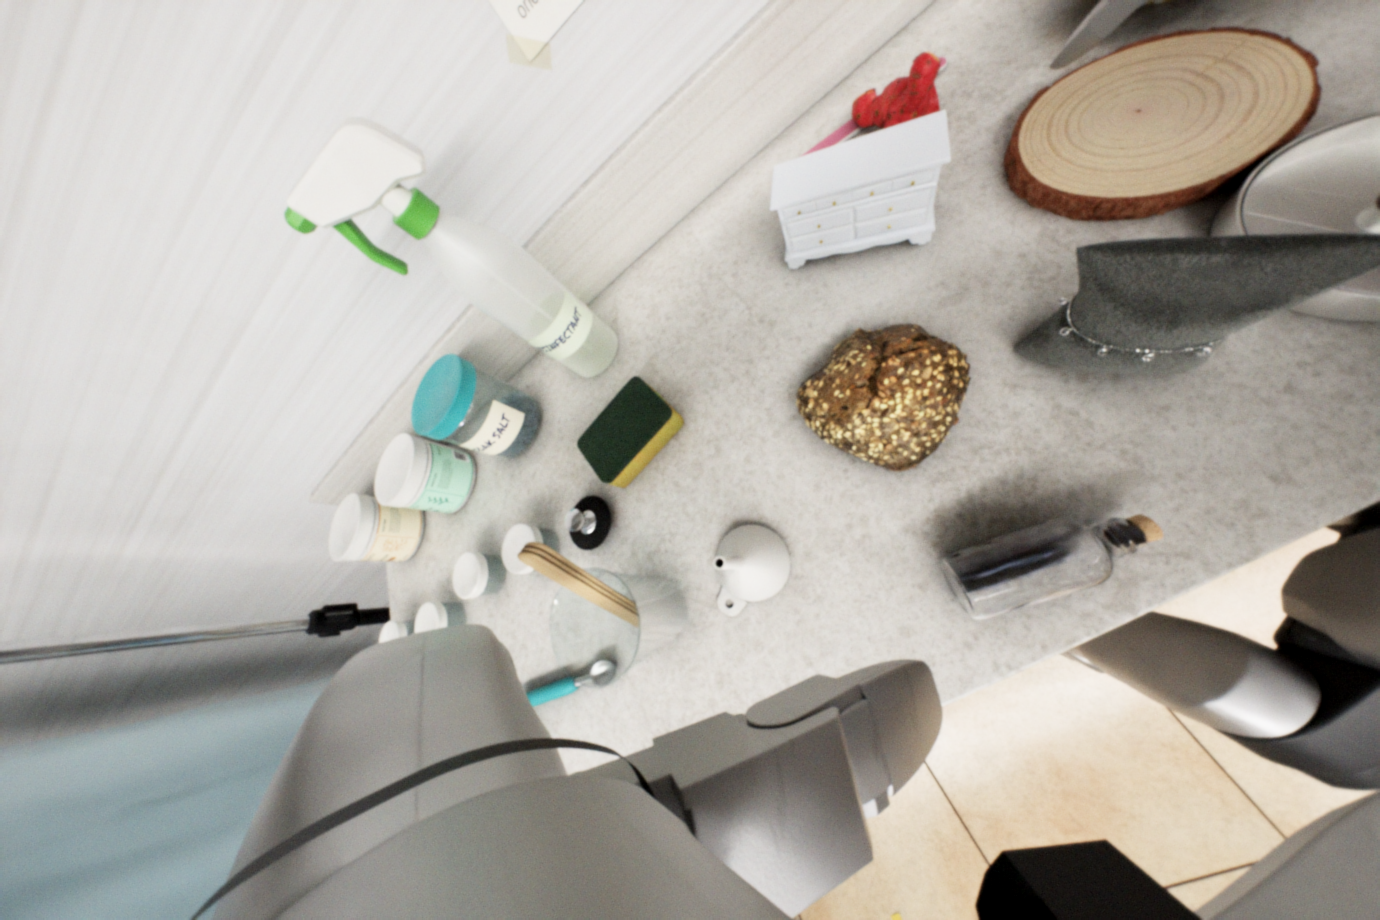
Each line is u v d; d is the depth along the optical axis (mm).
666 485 326
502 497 428
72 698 594
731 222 369
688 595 291
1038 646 188
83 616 465
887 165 221
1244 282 128
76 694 591
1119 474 189
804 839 55
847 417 236
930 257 267
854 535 247
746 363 319
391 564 517
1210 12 216
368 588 765
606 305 427
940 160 206
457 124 267
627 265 423
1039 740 755
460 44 234
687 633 284
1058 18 263
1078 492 196
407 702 50
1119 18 172
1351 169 167
